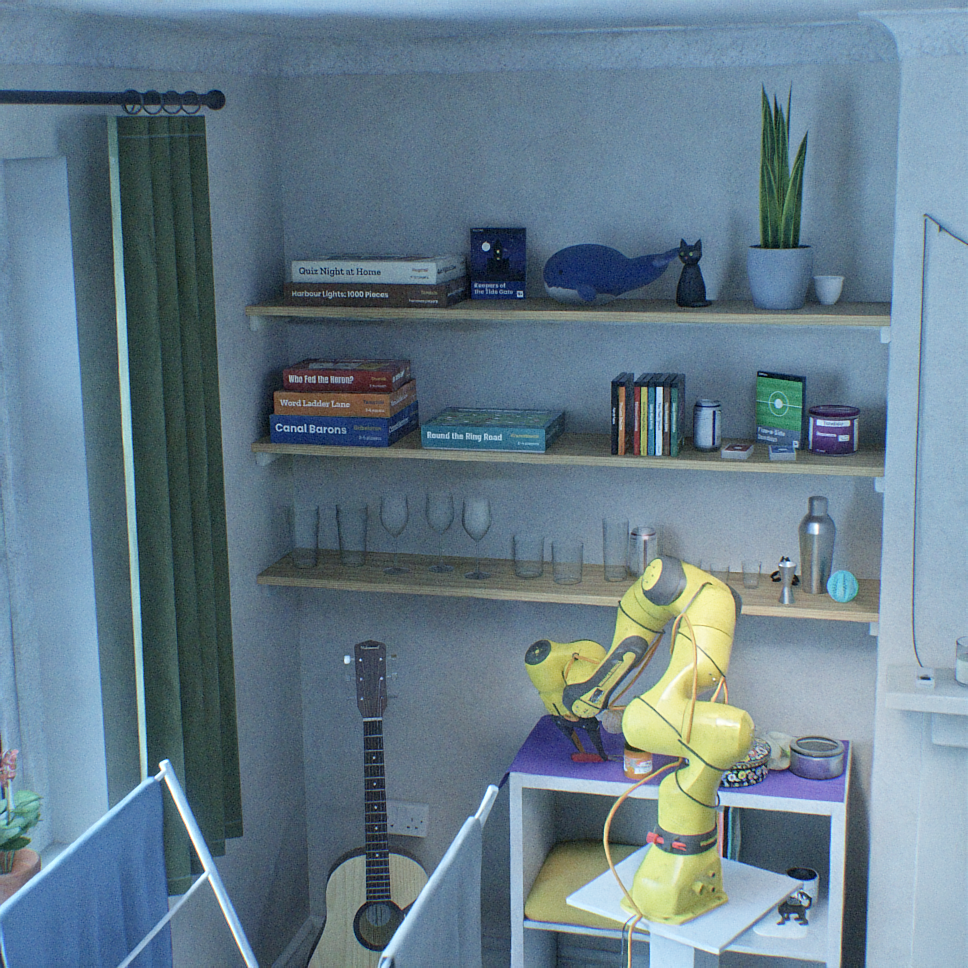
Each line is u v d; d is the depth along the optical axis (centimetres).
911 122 335.6
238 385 389.0
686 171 384.0
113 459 328.6
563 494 408.4
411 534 421.3
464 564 411.1
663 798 315.7
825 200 377.1
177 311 310.7
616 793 376.7
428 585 393.2
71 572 323.3
